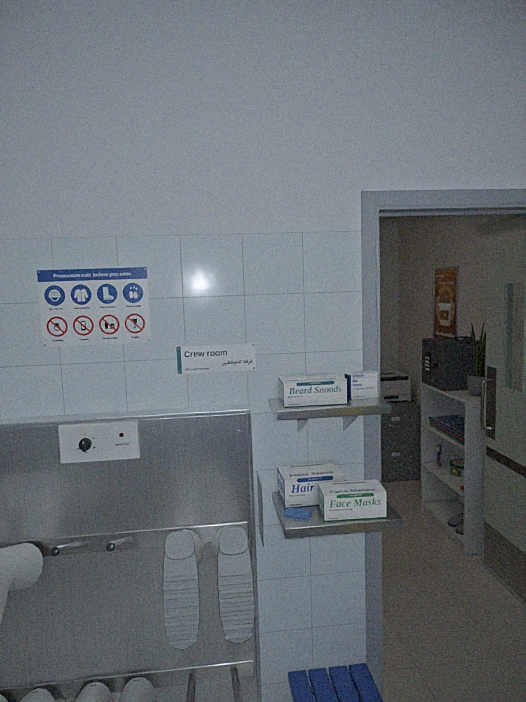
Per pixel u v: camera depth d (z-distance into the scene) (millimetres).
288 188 1781
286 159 1770
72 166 1695
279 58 1731
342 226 1817
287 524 1627
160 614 1823
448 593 3206
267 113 1746
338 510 1635
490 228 3720
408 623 2937
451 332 4360
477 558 3596
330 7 1732
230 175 1755
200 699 1876
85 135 1689
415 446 5013
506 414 3148
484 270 3824
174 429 1757
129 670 1833
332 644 1984
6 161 1671
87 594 1786
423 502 4316
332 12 1734
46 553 1748
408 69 1783
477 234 3895
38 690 1764
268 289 1808
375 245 1831
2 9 1622
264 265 1797
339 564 1951
